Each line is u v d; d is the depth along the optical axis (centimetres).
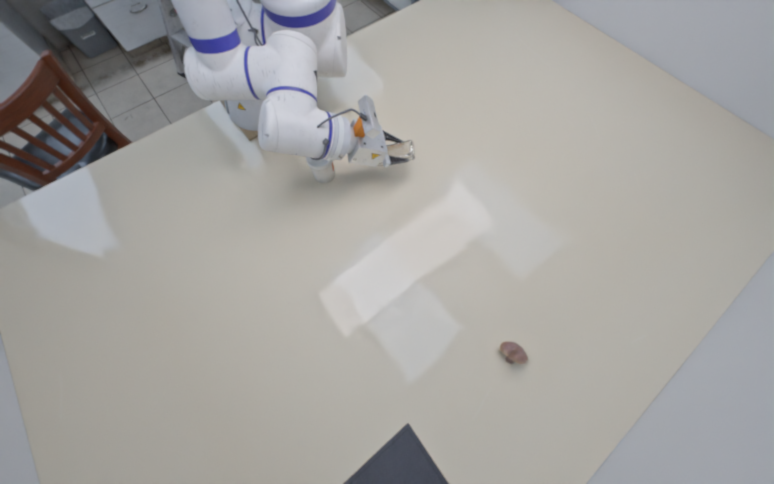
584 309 70.7
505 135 91.0
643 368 65.8
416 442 60.2
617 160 87.6
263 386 64.0
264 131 57.5
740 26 83.7
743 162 87.5
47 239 77.0
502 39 108.2
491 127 92.2
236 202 81.5
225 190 82.9
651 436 56.2
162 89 220.0
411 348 67.2
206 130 91.2
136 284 72.5
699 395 56.2
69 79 117.7
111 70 227.4
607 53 105.5
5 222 78.8
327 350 66.9
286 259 75.2
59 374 64.8
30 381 64.2
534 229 78.8
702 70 94.8
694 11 89.0
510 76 100.8
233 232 78.0
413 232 78.3
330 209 80.8
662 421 57.2
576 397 63.5
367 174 85.2
